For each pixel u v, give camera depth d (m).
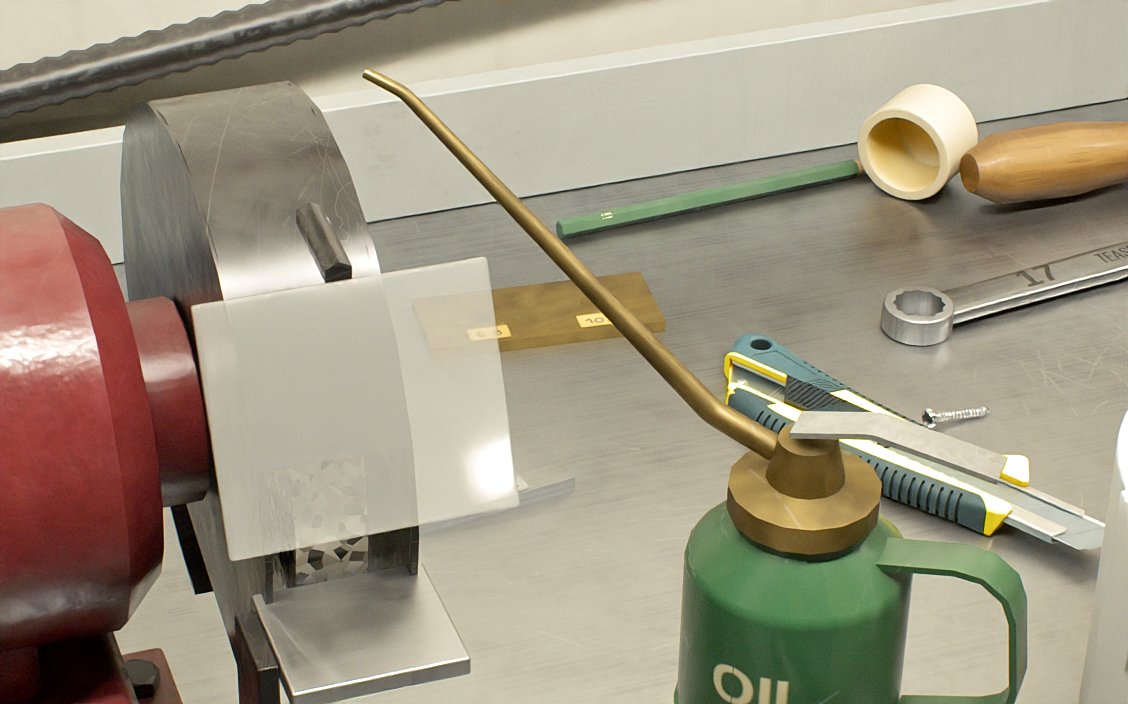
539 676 0.950
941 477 1.022
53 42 1.126
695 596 0.891
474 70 1.195
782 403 1.057
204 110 0.809
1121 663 0.881
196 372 0.814
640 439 1.060
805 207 1.196
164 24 1.137
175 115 0.806
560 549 1.005
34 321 0.777
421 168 1.174
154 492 0.793
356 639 0.772
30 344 0.773
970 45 1.231
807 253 1.166
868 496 0.879
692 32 1.220
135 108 0.841
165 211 0.824
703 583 0.887
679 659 0.925
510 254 1.162
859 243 1.173
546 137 1.186
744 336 1.094
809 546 0.869
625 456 1.051
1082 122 1.197
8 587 0.782
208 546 0.856
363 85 1.182
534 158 1.189
